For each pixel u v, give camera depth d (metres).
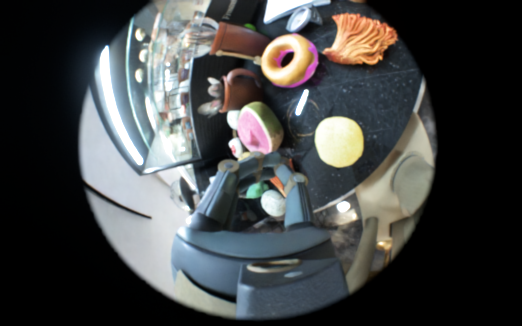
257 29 0.117
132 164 0.131
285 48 0.083
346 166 0.080
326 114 0.096
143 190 0.616
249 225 0.281
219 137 0.412
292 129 0.152
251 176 0.080
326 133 0.094
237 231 0.248
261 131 0.144
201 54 0.102
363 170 0.057
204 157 0.431
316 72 0.084
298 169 0.156
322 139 0.100
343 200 0.466
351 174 0.073
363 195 0.100
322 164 0.114
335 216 0.503
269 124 0.131
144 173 0.205
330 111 0.090
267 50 0.096
